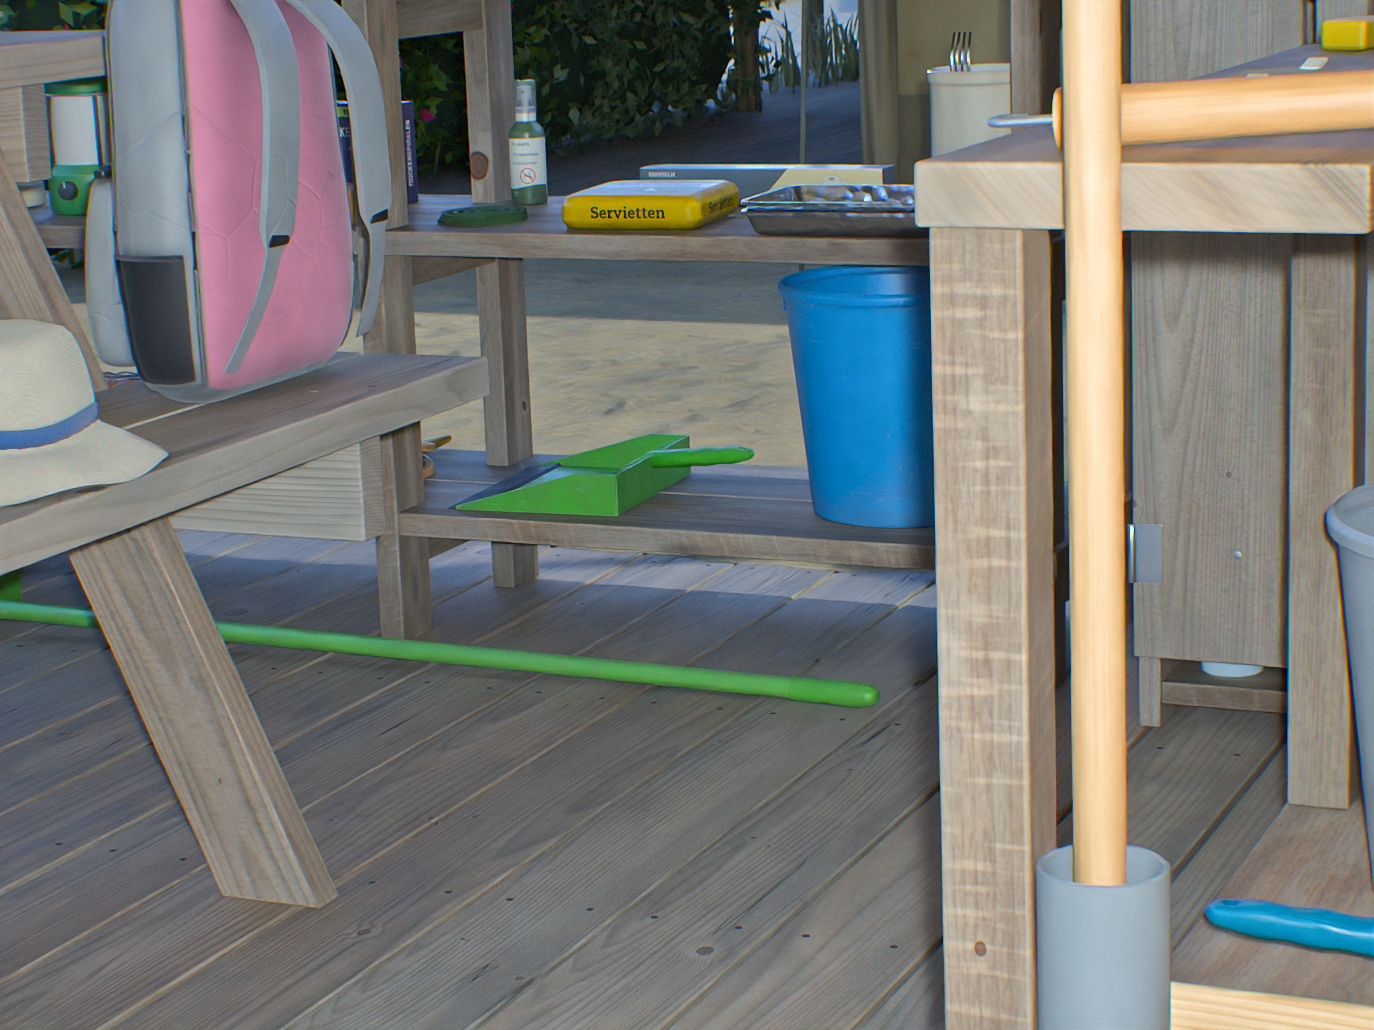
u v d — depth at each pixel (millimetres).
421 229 3310
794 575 3671
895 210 3054
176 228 2356
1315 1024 1548
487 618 3516
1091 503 1229
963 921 1390
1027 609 1344
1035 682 1361
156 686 2555
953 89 3200
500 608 3562
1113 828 1271
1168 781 2794
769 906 2496
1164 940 1293
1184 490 2873
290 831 2540
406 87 8307
